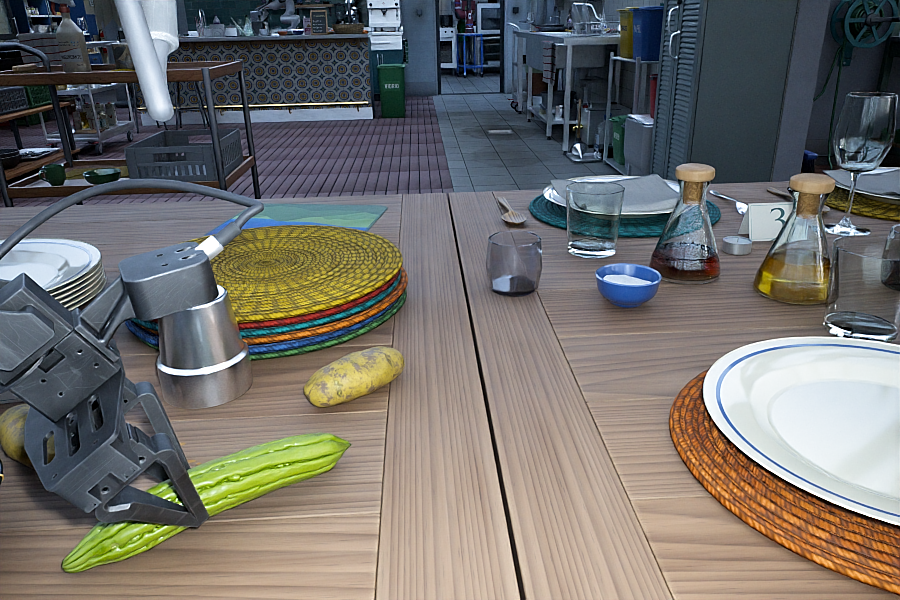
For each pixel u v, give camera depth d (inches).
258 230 36.67
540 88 298.49
